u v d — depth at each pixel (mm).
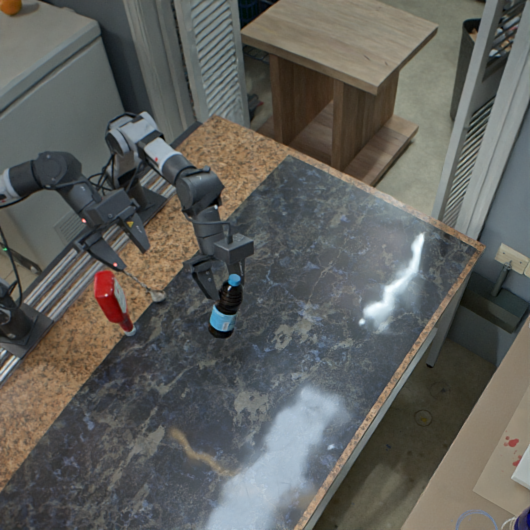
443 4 3020
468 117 1448
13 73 1424
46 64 1474
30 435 1265
